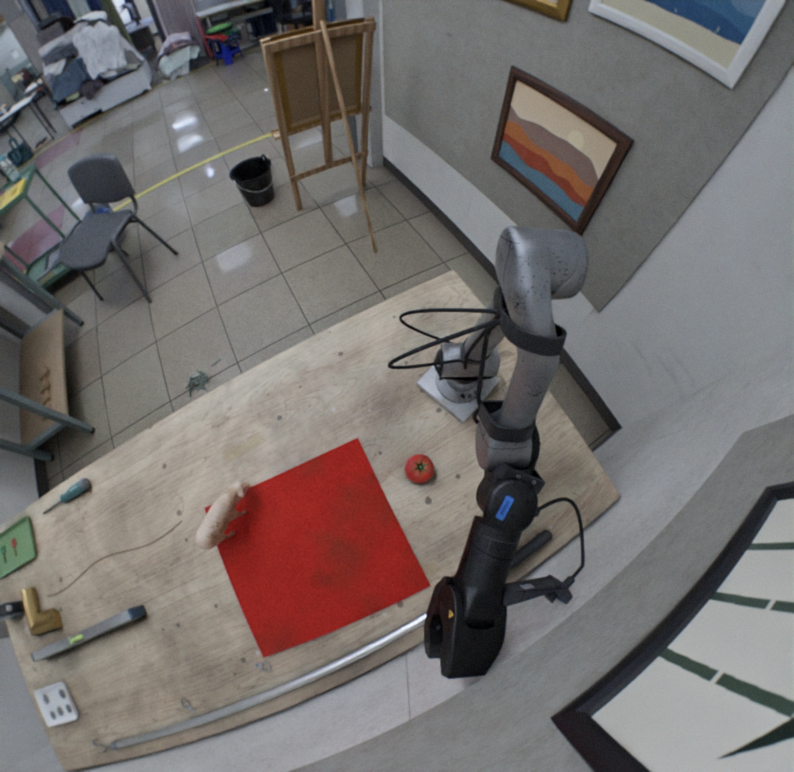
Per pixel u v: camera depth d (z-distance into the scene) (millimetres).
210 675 519
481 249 1867
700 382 996
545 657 314
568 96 858
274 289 1876
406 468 649
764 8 265
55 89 2505
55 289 1938
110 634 527
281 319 1801
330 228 2055
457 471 686
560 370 1711
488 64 1029
